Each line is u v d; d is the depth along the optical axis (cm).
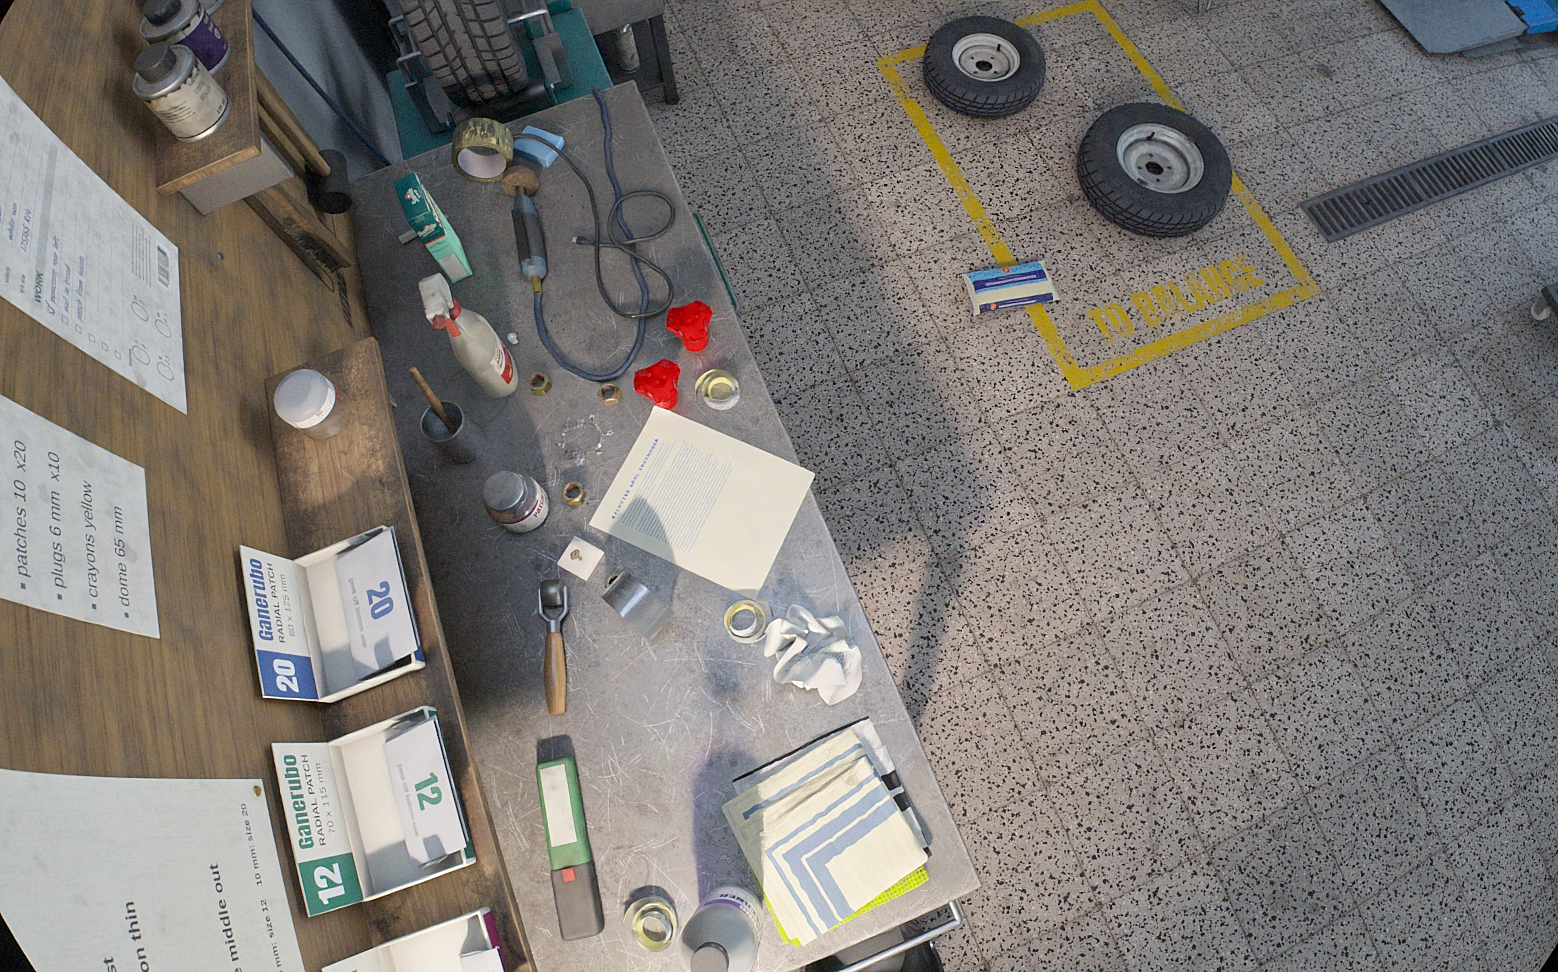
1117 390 217.5
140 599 54.0
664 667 108.4
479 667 109.0
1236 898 171.3
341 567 76.4
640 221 134.9
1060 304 227.6
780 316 228.6
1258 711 186.2
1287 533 201.7
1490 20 263.6
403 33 165.1
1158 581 198.5
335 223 127.8
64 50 61.3
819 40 267.3
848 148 249.7
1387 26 269.7
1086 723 186.9
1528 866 167.8
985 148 248.5
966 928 171.9
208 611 62.0
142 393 62.6
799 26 270.0
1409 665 188.2
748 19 272.0
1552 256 231.9
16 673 40.1
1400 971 162.4
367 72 198.0
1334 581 196.8
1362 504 203.8
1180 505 205.4
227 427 74.9
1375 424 211.9
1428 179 243.0
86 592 48.6
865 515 206.8
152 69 68.1
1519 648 188.0
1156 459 210.1
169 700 53.3
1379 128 250.7
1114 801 180.4
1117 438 212.5
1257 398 215.6
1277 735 184.0
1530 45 270.3
